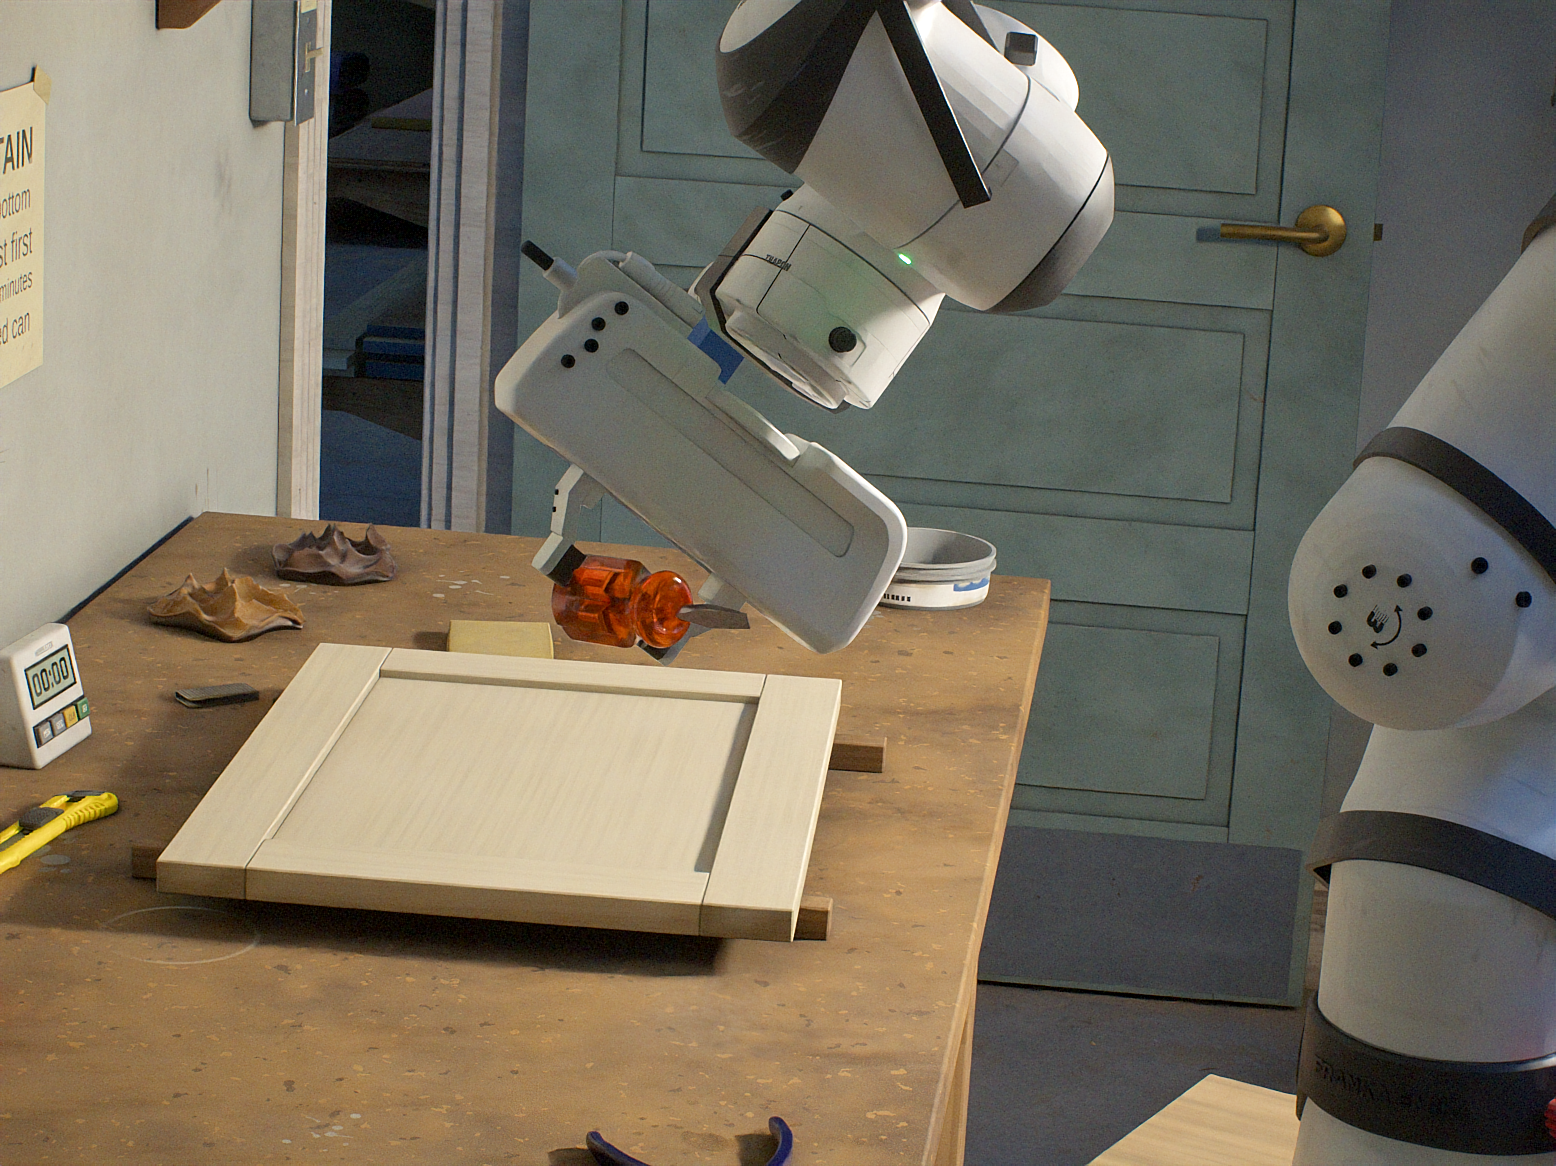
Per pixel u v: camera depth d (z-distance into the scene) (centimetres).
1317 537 128.7
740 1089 171.8
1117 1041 409.4
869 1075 174.3
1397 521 126.3
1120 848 417.1
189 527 276.0
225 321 287.6
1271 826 414.1
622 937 191.7
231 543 271.7
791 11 143.0
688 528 155.6
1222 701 411.9
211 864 188.3
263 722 213.8
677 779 209.1
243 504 298.2
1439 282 408.2
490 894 187.3
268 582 260.9
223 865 188.2
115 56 251.5
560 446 153.2
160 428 271.5
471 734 215.7
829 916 192.5
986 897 204.9
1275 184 396.1
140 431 266.2
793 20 142.9
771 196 403.4
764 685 227.4
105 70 249.4
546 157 405.7
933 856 207.6
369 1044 174.8
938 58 144.4
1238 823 414.6
